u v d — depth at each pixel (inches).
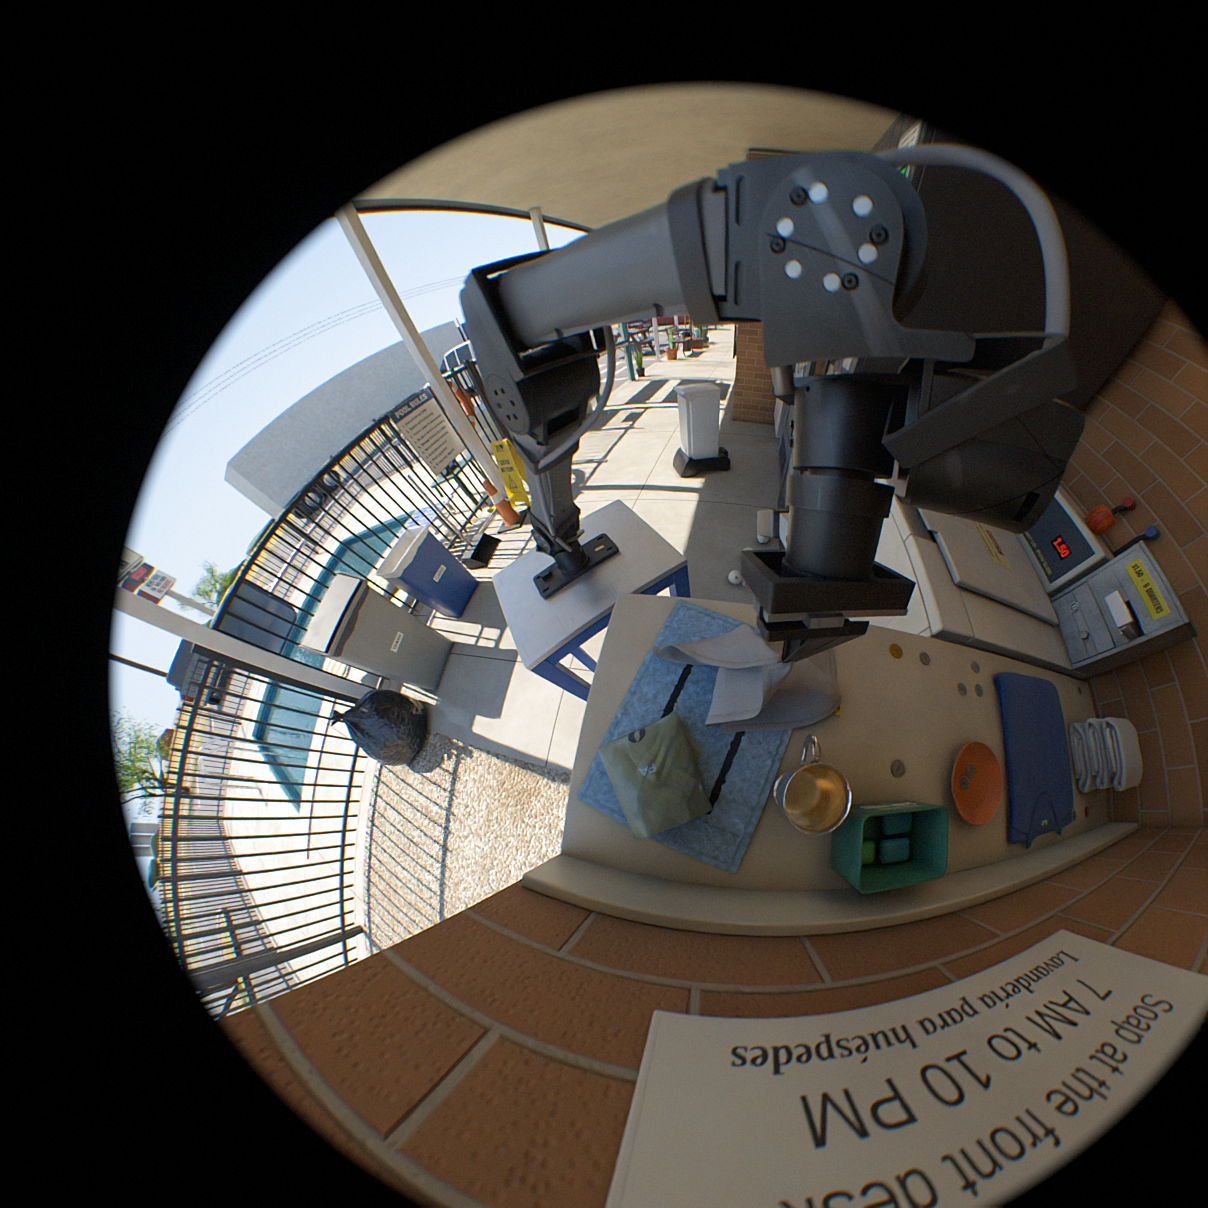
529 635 16.66
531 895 7.29
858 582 4.88
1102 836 7.38
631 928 7.03
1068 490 13.69
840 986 4.52
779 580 4.86
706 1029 3.23
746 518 66.64
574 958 4.90
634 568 18.47
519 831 40.64
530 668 16.26
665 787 10.81
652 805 10.40
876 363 14.97
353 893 28.35
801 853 11.01
